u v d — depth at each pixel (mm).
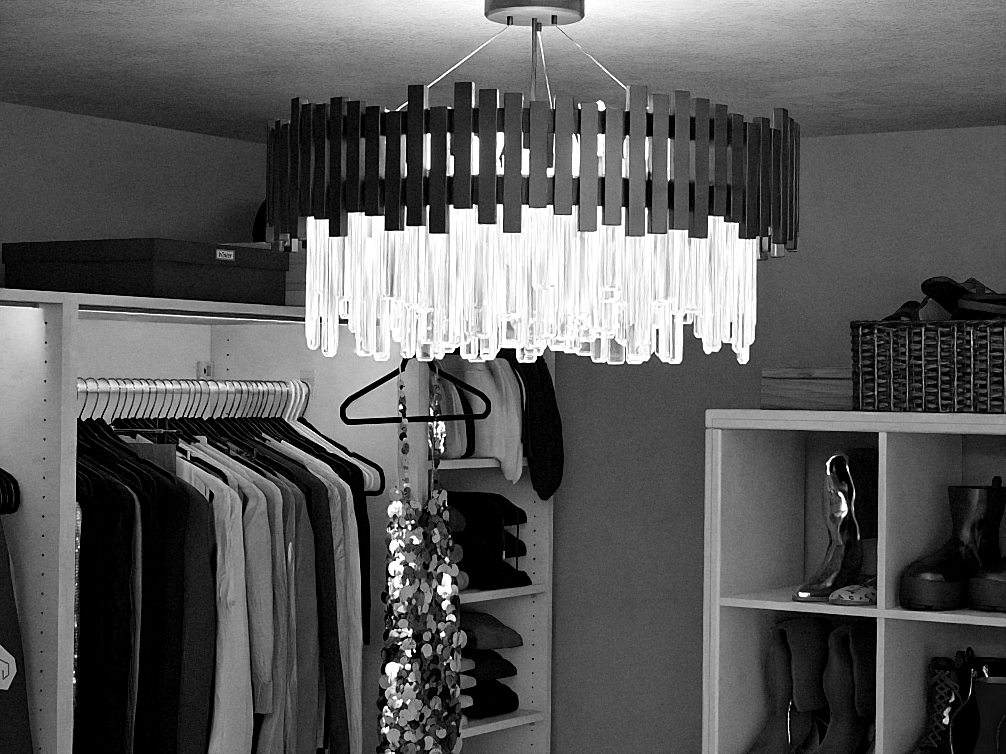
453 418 4360
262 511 3932
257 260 4058
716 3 2996
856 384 4070
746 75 3670
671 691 4710
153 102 4114
